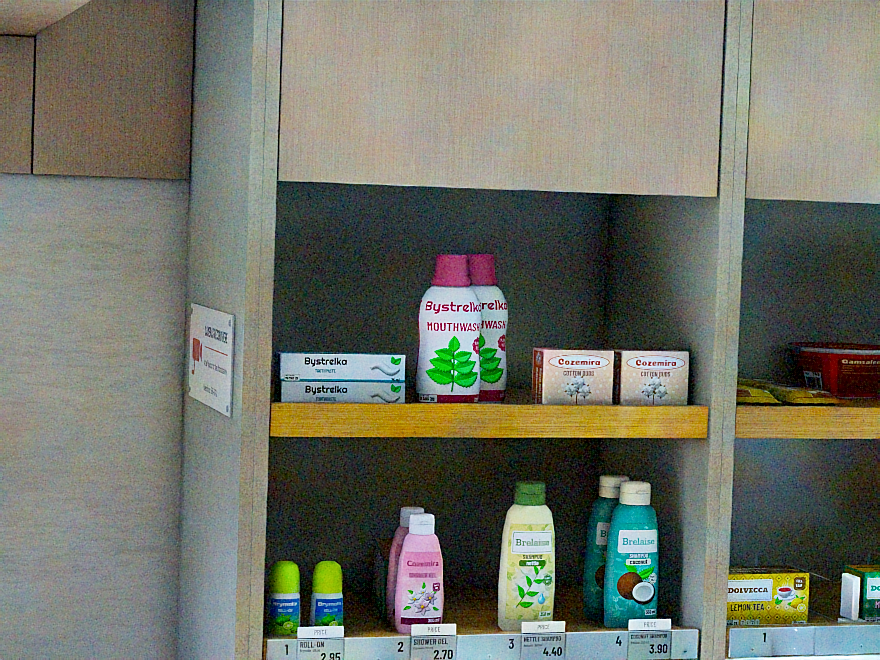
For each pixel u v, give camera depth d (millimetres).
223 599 2803
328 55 2719
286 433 2734
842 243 3385
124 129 3058
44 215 3052
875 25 2931
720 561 2911
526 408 2823
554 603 3130
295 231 3136
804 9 2900
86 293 3076
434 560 2853
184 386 3111
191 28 3076
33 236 3049
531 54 2795
